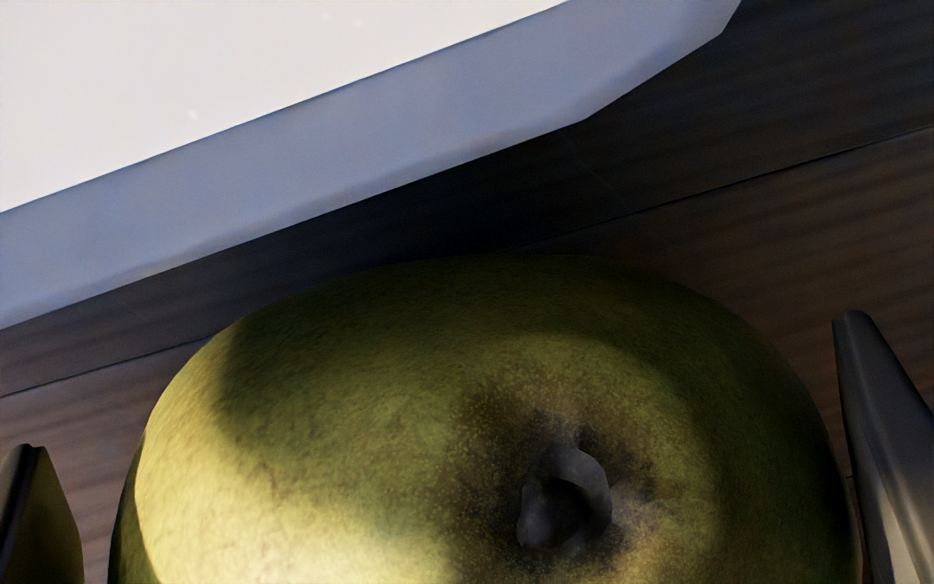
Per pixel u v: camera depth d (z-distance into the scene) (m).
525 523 0.151
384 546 0.149
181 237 0.103
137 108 0.097
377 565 0.149
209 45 0.095
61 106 0.097
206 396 0.168
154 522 0.166
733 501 0.155
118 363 0.215
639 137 0.198
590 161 0.200
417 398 0.154
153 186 0.101
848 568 0.170
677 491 0.152
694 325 0.166
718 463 0.154
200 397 0.169
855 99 0.197
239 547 0.157
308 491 0.154
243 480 0.158
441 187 0.201
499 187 0.201
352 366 0.161
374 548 0.150
